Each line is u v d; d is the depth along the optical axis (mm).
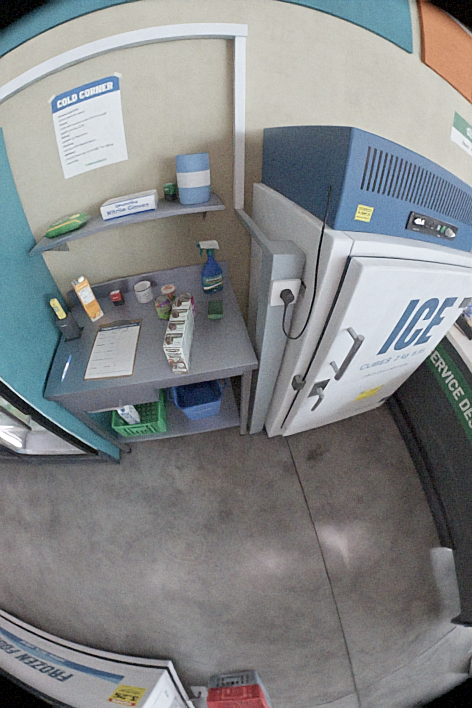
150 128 580
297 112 605
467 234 498
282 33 256
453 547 699
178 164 634
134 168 700
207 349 887
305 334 687
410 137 645
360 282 468
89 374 800
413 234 496
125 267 1063
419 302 573
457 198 386
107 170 667
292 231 618
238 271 1253
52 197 655
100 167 645
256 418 1345
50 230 642
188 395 1504
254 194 858
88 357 859
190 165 628
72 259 927
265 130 616
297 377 854
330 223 472
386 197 404
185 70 396
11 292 598
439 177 341
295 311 728
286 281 595
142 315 1015
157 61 331
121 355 860
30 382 687
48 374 825
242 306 1466
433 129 559
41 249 640
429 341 813
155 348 890
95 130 505
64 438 862
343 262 491
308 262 573
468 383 859
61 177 605
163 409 1399
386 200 410
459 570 565
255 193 843
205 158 632
